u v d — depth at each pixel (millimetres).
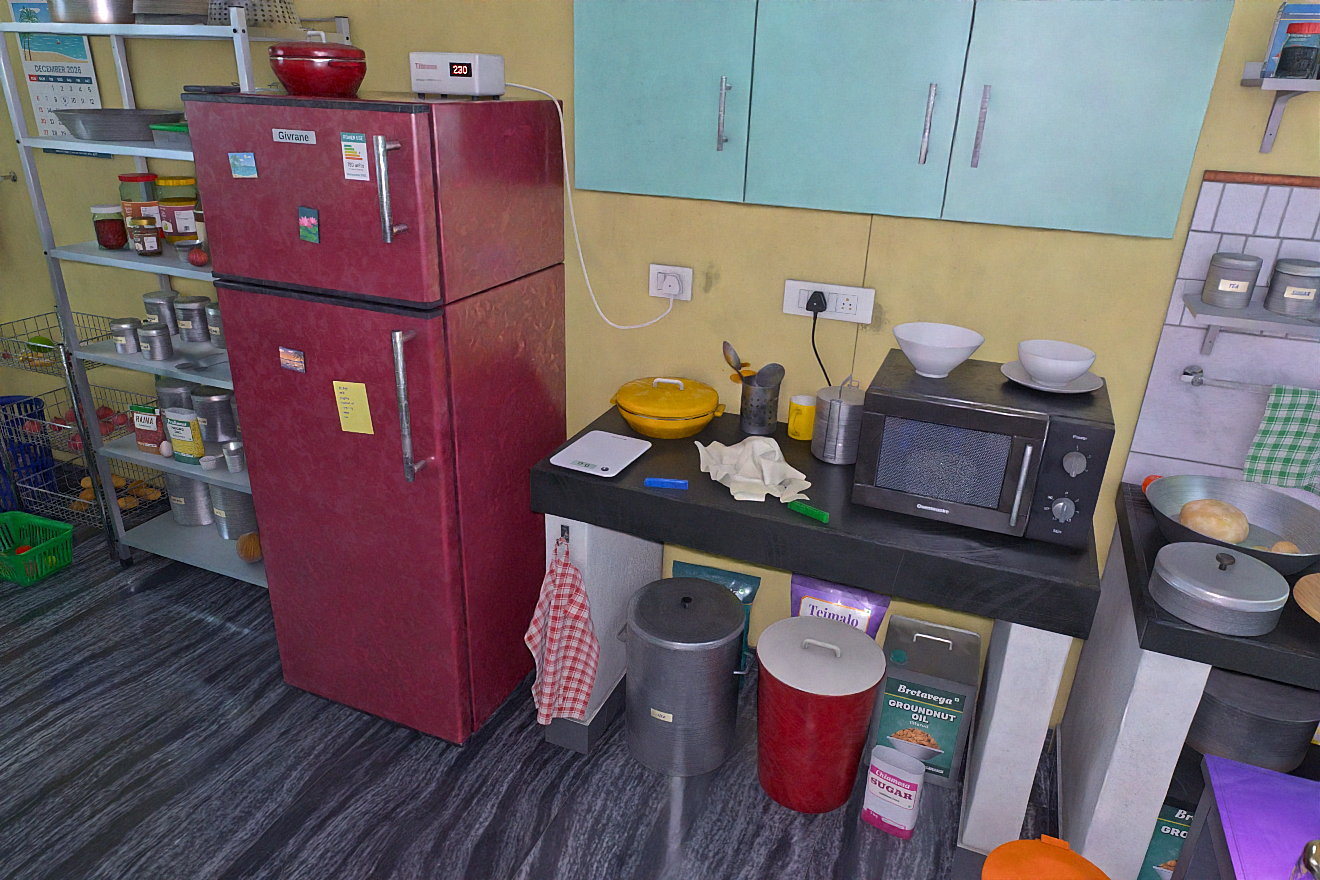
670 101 1788
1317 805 1064
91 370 3347
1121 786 1649
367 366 1891
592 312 2401
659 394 2167
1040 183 1580
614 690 2380
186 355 2723
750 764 2265
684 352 2335
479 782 2180
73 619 2757
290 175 1787
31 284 3303
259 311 1958
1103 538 2079
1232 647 1449
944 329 1896
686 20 1719
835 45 1630
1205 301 1739
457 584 2068
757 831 2065
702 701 2127
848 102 1657
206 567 2867
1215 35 1407
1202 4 1399
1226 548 1586
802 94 1684
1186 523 1780
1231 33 1648
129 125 2449
